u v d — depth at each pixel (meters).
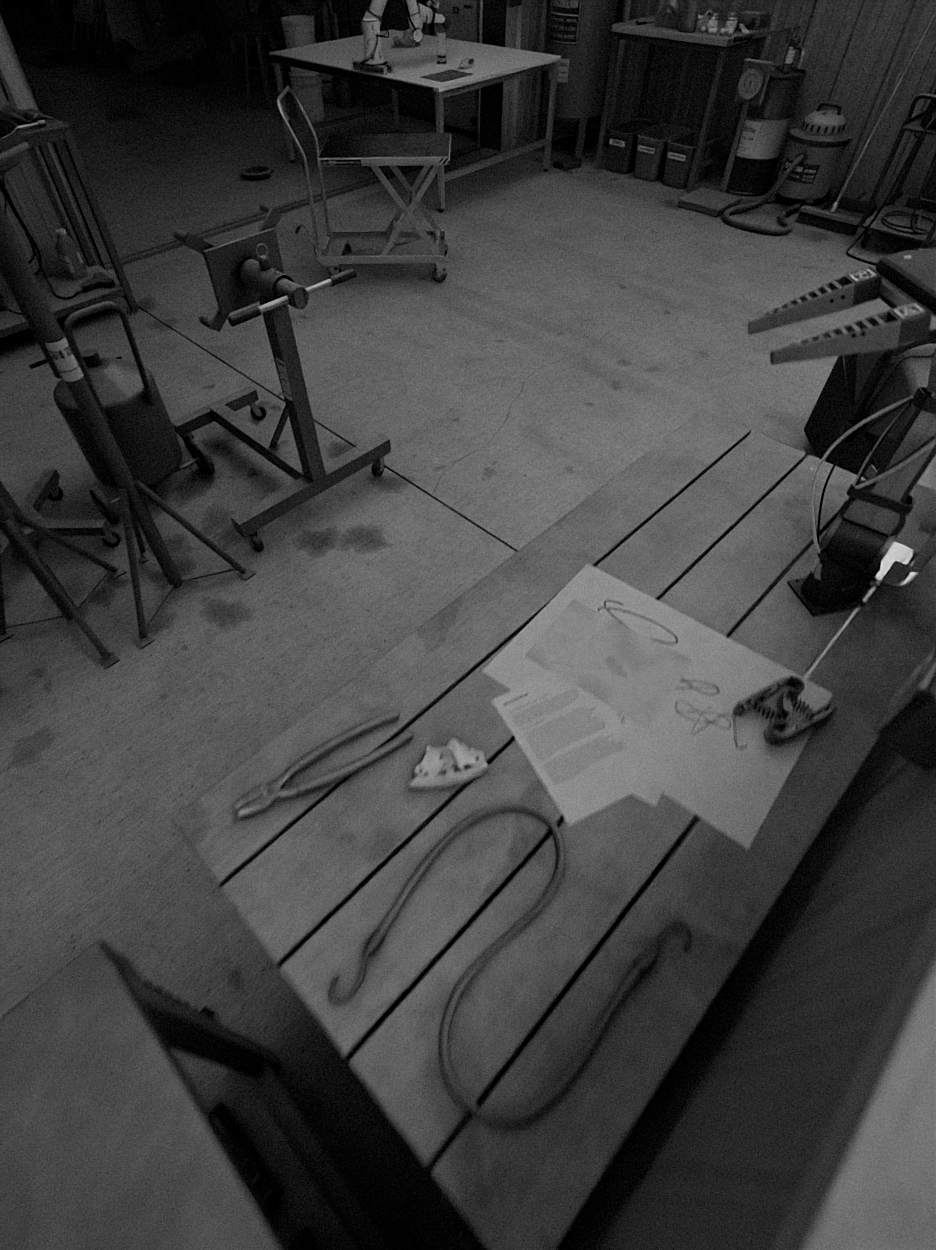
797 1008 0.551
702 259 4.007
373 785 0.835
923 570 1.069
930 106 3.475
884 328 0.502
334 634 2.110
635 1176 0.648
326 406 2.991
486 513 2.488
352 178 5.121
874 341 0.511
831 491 1.204
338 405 2.995
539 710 0.903
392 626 2.129
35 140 2.939
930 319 0.494
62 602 1.924
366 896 0.746
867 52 4.144
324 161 3.361
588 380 3.106
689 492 1.208
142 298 3.762
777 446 1.297
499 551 2.351
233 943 1.512
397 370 3.192
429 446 2.776
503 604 1.034
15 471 2.704
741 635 0.986
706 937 0.713
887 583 1.052
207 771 1.799
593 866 0.765
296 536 2.419
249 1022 1.408
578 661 0.957
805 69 4.411
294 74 5.928
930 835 0.545
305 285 3.845
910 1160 0.315
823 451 2.567
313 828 0.800
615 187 4.894
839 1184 0.310
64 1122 0.616
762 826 0.793
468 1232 1.189
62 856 1.650
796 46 4.088
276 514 2.330
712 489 1.213
